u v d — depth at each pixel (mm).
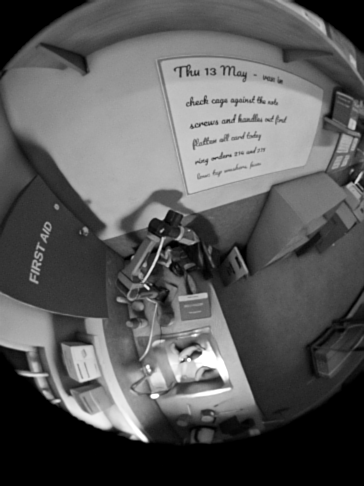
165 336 586
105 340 370
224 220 940
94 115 289
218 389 288
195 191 661
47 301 160
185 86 303
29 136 200
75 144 330
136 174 510
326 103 341
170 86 294
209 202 756
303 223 577
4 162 128
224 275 1500
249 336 1041
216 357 464
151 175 535
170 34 144
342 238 1433
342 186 1296
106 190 517
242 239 1318
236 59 234
